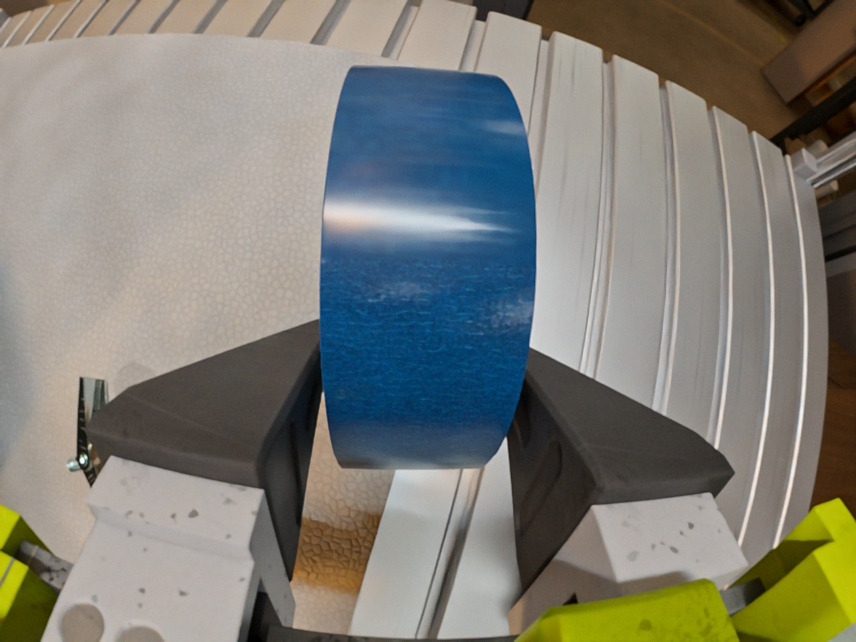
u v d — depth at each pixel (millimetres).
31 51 190
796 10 1760
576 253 199
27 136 178
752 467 195
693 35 1368
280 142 190
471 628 163
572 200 204
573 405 67
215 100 192
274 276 179
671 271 210
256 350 73
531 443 71
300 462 66
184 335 170
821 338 212
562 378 79
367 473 168
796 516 187
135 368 165
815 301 217
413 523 170
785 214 226
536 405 72
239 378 61
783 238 221
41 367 158
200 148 186
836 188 811
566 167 207
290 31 209
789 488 191
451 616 164
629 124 219
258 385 60
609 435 57
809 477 193
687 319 200
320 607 155
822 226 698
